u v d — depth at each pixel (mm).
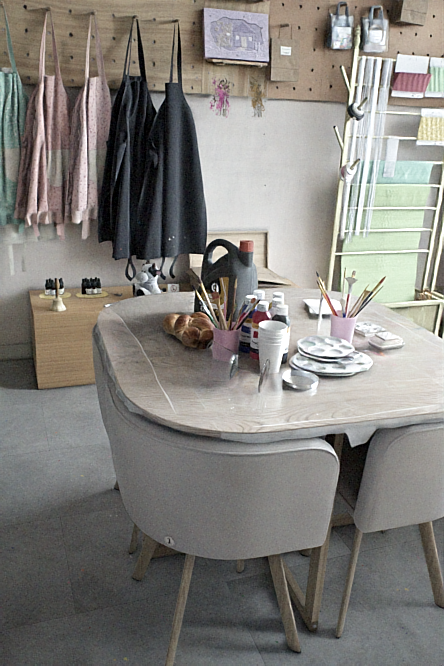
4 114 2944
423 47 3623
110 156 3169
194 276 3435
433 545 1832
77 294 3338
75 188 3127
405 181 3800
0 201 3095
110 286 3533
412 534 2201
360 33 3357
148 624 1765
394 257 3968
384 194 3769
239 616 1809
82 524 2165
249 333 1733
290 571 1995
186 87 3253
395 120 3769
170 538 1456
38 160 3030
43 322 3022
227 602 1858
